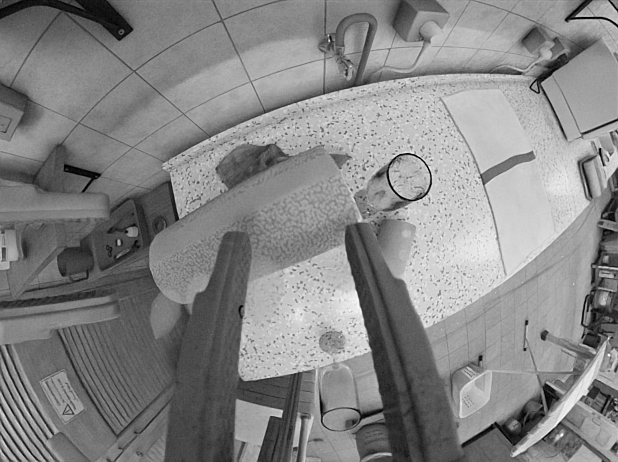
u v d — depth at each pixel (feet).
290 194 0.353
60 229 0.612
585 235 3.742
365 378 4.164
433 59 1.187
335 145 1.370
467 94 1.304
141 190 1.740
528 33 0.646
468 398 3.940
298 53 0.958
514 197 1.271
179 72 0.768
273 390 2.636
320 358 1.337
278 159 1.295
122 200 1.703
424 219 1.327
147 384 2.357
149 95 0.798
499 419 3.755
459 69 1.330
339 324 1.338
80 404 1.002
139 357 2.515
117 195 1.561
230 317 0.200
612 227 2.768
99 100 0.606
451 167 1.323
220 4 0.499
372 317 0.208
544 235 1.231
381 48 1.030
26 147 0.417
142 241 1.671
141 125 0.973
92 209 0.189
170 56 0.646
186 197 1.415
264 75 1.061
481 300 4.058
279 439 1.455
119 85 0.616
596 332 2.849
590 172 1.042
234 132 1.319
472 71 1.361
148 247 1.815
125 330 2.512
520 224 1.261
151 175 1.591
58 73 0.308
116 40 0.397
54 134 0.538
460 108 1.313
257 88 1.161
